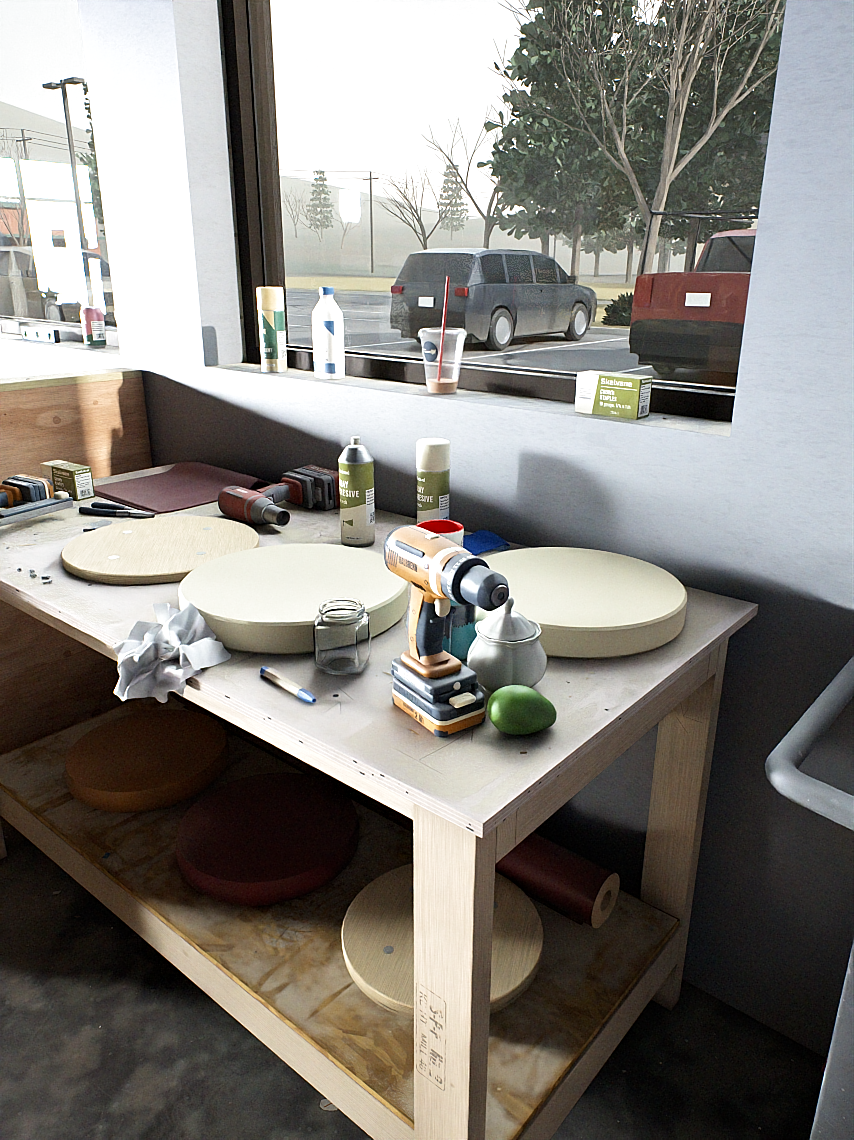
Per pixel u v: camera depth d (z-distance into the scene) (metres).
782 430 1.300
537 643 1.065
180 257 2.135
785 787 0.895
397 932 1.477
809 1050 1.558
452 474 1.748
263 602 1.236
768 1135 1.406
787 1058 1.542
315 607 1.219
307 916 1.560
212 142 2.066
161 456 2.431
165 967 1.727
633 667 1.157
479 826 0.838
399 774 0.911
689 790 1.475
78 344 2.720
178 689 1.132
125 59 2.070
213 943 1.498
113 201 2.255
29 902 1.898
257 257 2.187
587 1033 1.329
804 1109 1.450
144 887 1.630
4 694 2.264
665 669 1.152
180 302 2.184
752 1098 1.467
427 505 1.625
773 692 1.422
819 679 1.365
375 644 1.220
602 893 1.515
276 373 2.072
